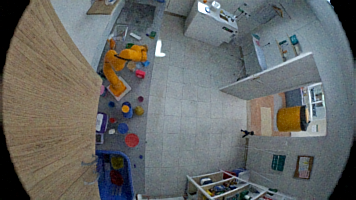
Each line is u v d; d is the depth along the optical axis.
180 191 1.923
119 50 1.129
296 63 0.990
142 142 1.067
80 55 0.279
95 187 0.395
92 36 0.754
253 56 2.690
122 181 0.885
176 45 2.439
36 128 0.112
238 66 3.019
